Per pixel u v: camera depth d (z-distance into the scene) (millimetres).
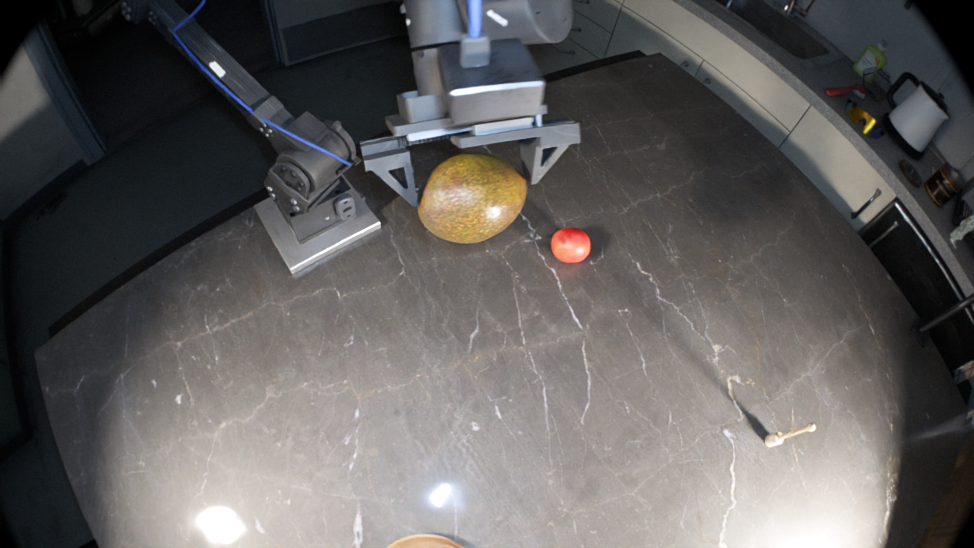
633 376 656
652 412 635
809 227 830
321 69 2046
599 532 556
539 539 548
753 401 653
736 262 764
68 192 1631
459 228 354
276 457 562
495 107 211
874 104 996
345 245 704
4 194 1365
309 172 536
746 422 637
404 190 350
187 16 430
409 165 340
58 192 1627
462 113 210
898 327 749
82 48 2235
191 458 543
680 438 621
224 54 473
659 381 656
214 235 696
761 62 1010
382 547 526
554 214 766
